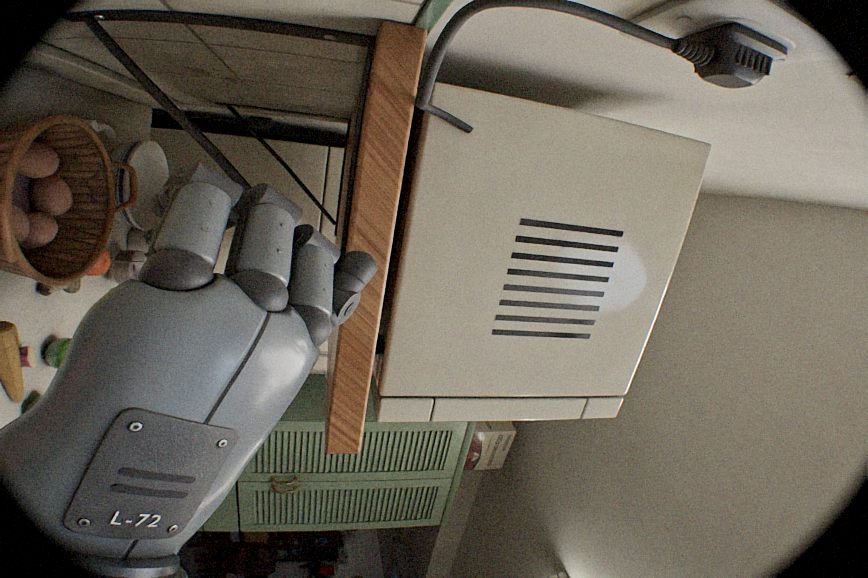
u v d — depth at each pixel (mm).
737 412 1046
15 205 372
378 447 1825
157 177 637
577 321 368
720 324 1139
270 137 933
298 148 838
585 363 387
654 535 1233
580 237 340
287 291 129
